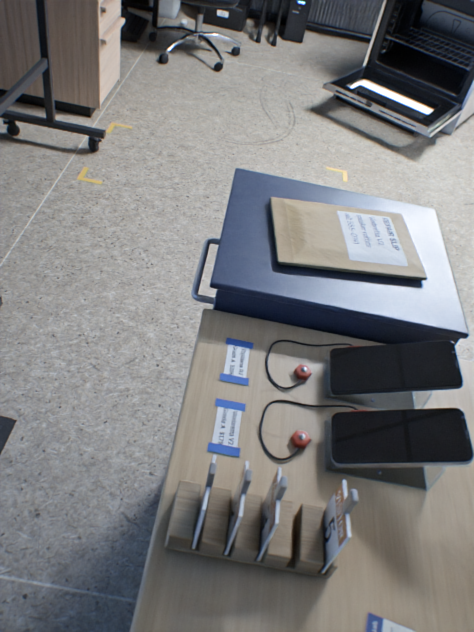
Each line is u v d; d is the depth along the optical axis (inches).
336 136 133.48
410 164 129.28
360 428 25.41
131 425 68.12
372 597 21.44
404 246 34.36
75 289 83.09
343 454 24.63
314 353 30.09
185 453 24.56
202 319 30.60
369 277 32.58
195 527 22.04
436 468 26.09
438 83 143.13
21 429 65.40
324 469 25.10
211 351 29.02
